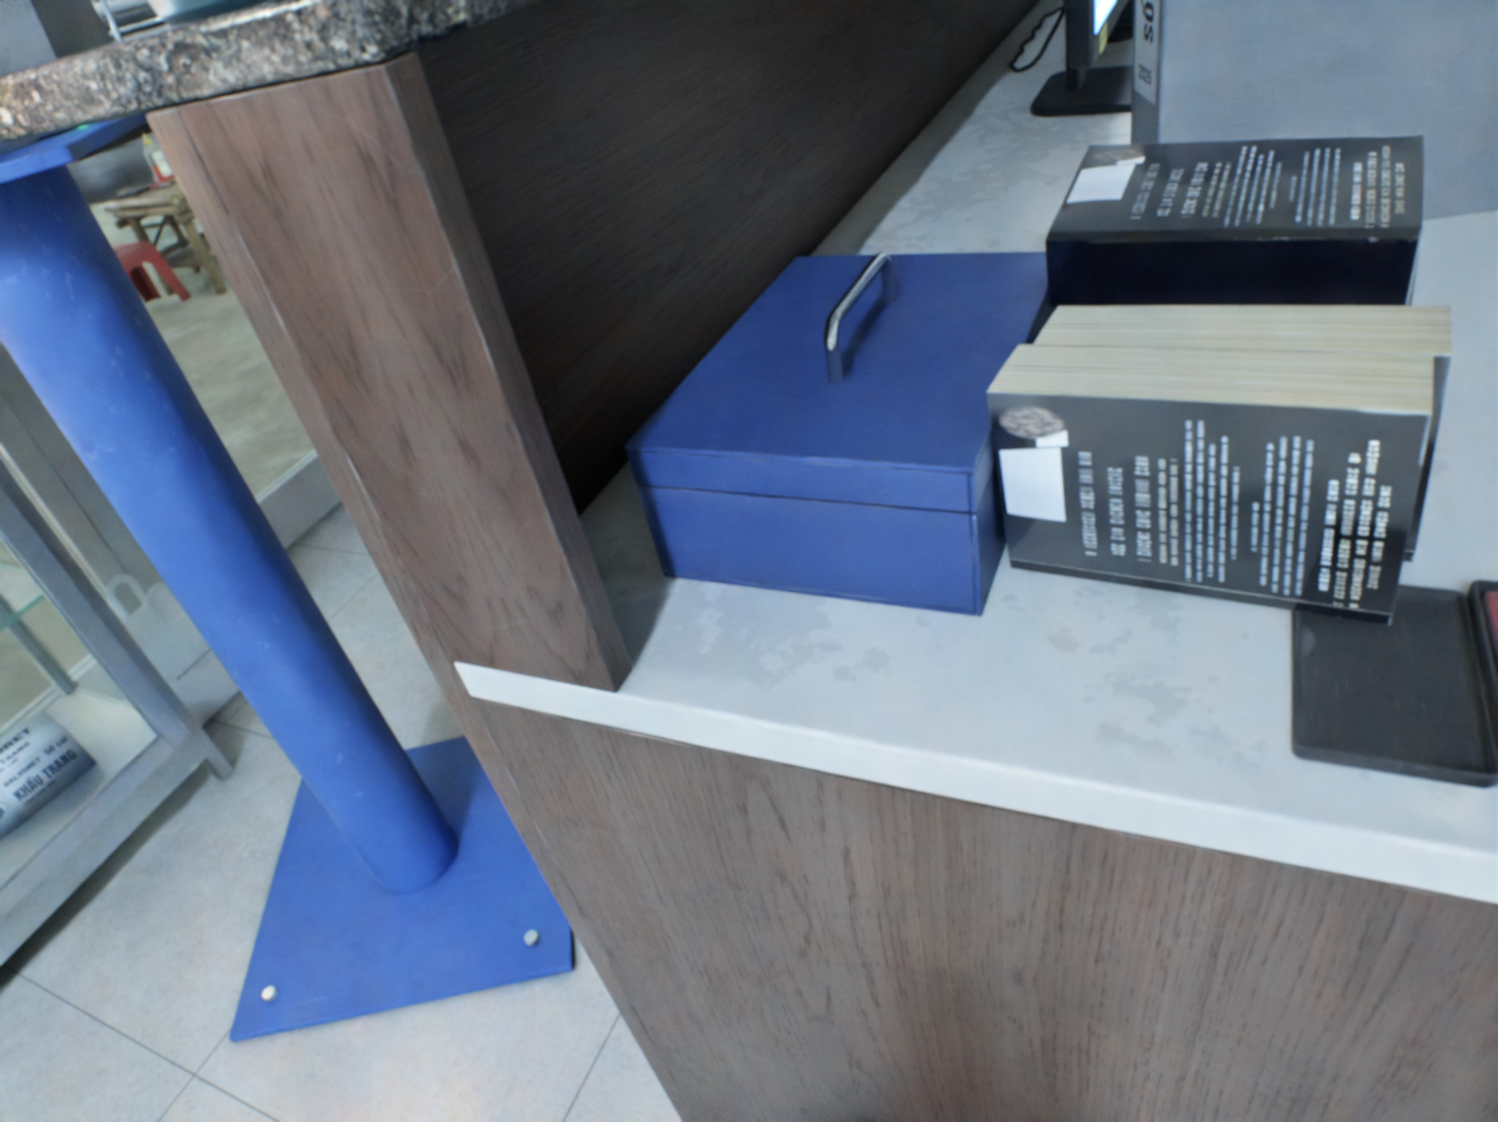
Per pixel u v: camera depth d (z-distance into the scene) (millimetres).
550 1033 1133
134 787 1433
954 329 524
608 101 588
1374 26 641
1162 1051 485
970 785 409
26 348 814
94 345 830
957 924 484
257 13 304
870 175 1031
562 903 672
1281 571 407
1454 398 534
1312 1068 442
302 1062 1158
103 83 351
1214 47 654
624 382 643
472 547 444
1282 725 382
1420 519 406
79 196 810
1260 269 452
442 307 355
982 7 1397
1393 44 647
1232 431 379
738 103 741
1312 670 397
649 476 497
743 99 748
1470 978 361
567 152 558
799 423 474
